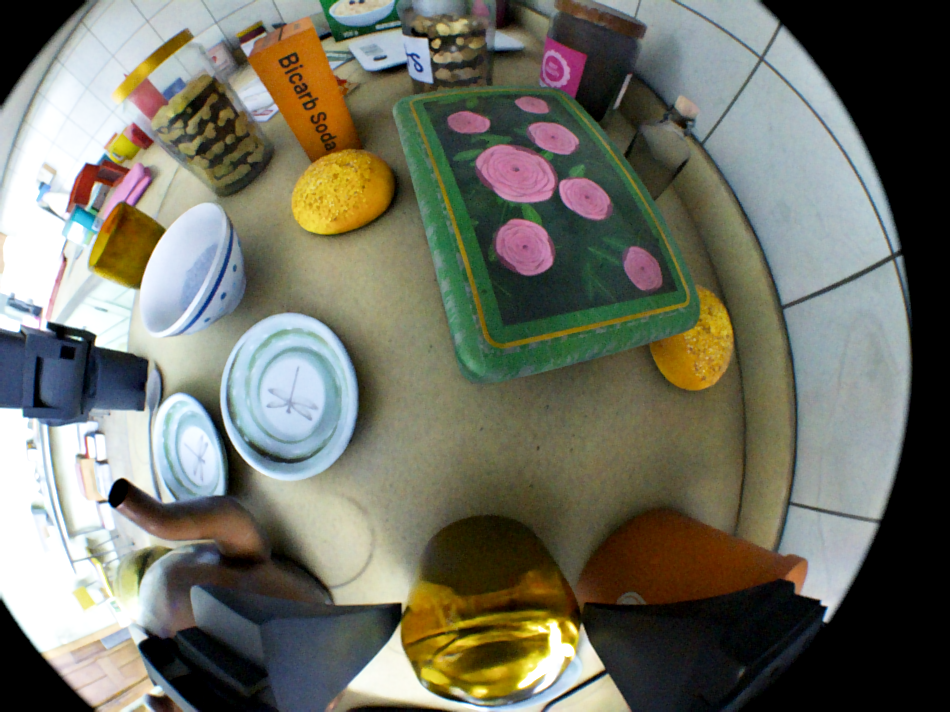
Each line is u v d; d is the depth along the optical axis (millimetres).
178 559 79
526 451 140
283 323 148
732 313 126
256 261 183
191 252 162
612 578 91
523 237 91
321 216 153
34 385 55
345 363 136
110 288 338
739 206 96
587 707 73
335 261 173
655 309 80
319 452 139
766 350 94
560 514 131
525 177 95
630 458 130
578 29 81
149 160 296
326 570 139
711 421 123
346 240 175
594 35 79
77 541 685
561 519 130
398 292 164
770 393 89
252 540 106
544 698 77
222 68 292
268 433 149
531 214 92
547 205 92
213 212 139
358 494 147
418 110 110
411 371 155
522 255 90
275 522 148
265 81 99
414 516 141
